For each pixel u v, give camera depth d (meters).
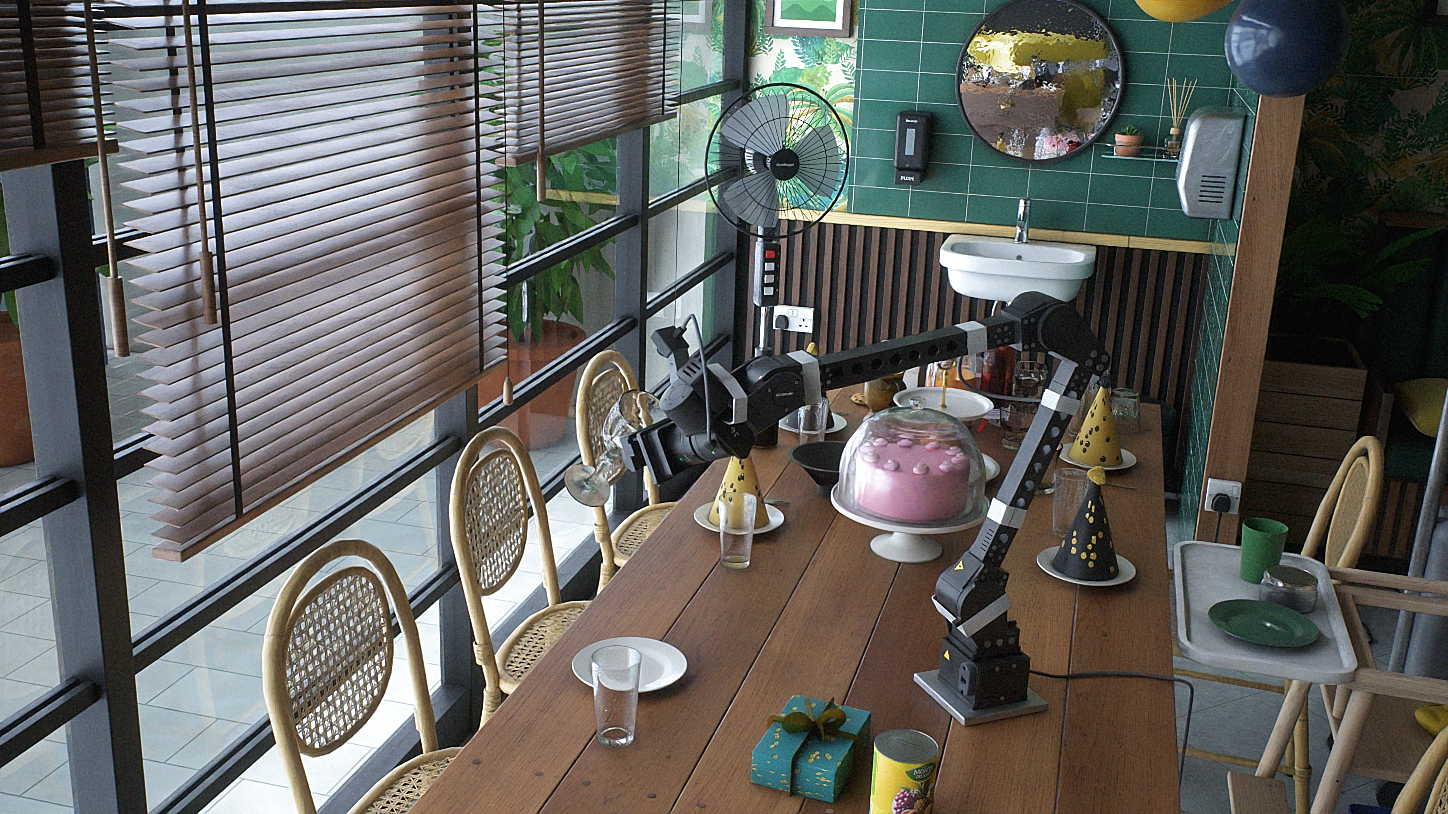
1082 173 4.737
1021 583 2.384
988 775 1.813
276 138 2.138
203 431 2.021
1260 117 3.657
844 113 4.924
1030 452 1.909
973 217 4.876
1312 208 4.598
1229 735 3.397
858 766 1.804
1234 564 2.529
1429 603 2.441
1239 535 4.528
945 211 4.896
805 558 2.451
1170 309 4.803
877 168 4.919
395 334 2.559
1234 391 3.865
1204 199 4.010
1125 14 4.565
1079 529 2.385
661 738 1.870
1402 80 4.426
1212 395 3.951
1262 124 3.660
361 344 2.404
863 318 5.106
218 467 2.037
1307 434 4.384
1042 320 1.816
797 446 2.790
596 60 3.311
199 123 1.905
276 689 1.991
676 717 1.923
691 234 5.359
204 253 1.892
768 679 2.033
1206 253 4.705
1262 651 2.207
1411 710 2.408
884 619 2.233
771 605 2.267
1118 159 4.694
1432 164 4.469
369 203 2.388
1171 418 4.632
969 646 1.957
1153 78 4.595
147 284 1.874
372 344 2.418
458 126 2.639
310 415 2.273
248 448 2.115
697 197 5.311
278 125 2.107
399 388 2.592
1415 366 4.505
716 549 2.475
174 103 1.872
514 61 2.934
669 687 2.001
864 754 1.850
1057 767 1.838
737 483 2.530
